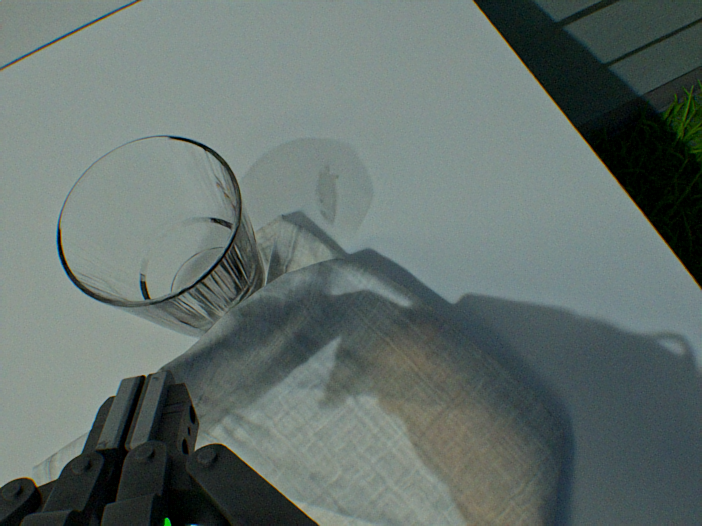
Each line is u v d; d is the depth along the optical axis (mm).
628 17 931
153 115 426
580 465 303
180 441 190
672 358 316
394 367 322
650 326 323
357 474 308
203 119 418
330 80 415
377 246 364
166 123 422
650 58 1062
